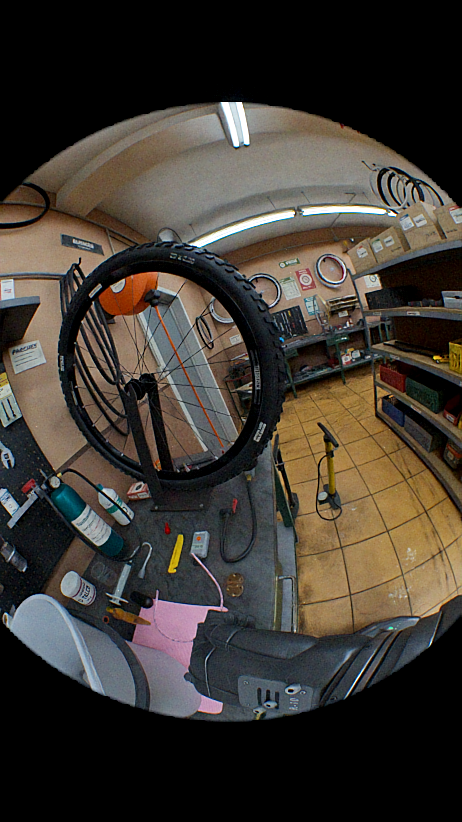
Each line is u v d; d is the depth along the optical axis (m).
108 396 0.759
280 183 0.914
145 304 0.775
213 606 0.232
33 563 0.193
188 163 0.500
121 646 0.070
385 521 0.797
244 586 0.261
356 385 2.580
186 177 0.680
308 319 3.014
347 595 0.531
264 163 0.586
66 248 0.480
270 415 0.399
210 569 0.319
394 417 1.387
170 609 0.231
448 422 0.633
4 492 0.196
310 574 0.765
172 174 0.592
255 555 0.322
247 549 0.334
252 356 0.365
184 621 0.202
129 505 0.637
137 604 0.244
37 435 0.393
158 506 0.572
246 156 0.487
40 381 0.433
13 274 0.222
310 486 1.407
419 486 0.812
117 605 0.236
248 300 0.306
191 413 1.858
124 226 1.012
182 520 0.491
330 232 2.100
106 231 0.771
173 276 1.959
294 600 0.248
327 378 3.319
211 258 0.278
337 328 2.817
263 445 0.442
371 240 0.680
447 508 0.509
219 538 0.395
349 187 0.747
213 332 3.092
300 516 1.193
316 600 0.593
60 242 0.425
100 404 0.666
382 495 0.972
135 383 0.403
